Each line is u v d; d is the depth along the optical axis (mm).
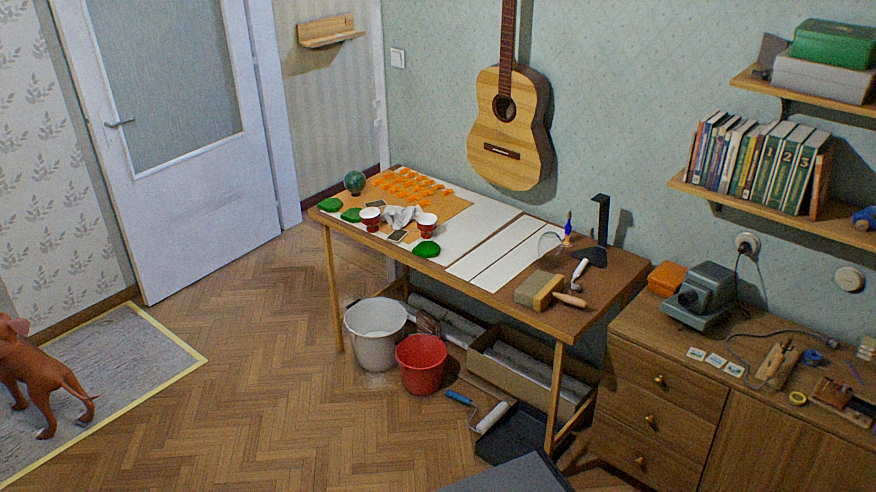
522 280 2413
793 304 2253
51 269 3285
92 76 2949
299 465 2731
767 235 2208
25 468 2727
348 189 2898
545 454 2239
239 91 3586
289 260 3969
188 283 3761
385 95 3112
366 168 4796
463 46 2697
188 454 2784
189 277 3752
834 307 2164
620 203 2534
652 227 2487
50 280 3301
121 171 3213
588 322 2214
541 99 2456
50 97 2998
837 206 1986
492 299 2337
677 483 2360
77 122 3131
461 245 2609
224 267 3920
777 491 2088
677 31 2111
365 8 4249
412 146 3153
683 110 2212
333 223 2784
